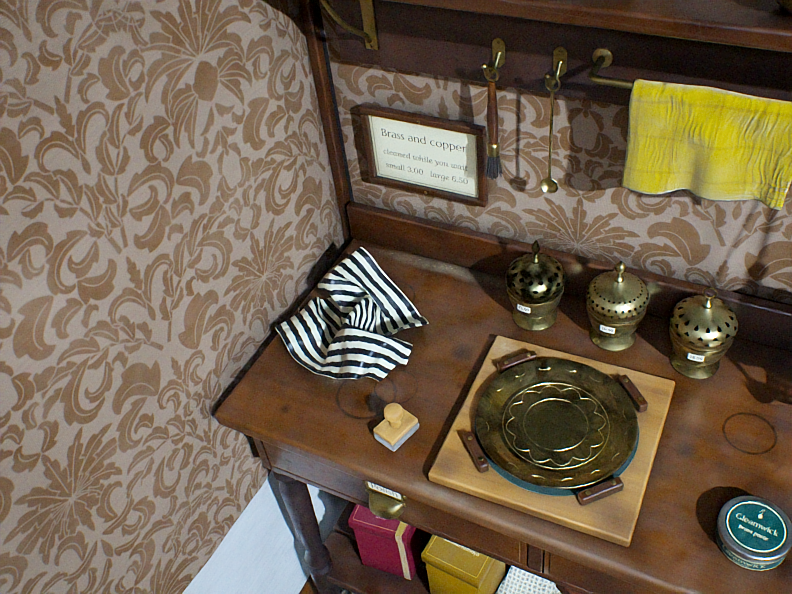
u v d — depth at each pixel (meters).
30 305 0.892
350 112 1.323
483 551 1.181
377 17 1.136
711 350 1.120
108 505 1.099
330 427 1.177
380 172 1.354
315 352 1.280
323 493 1.725
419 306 1.338
